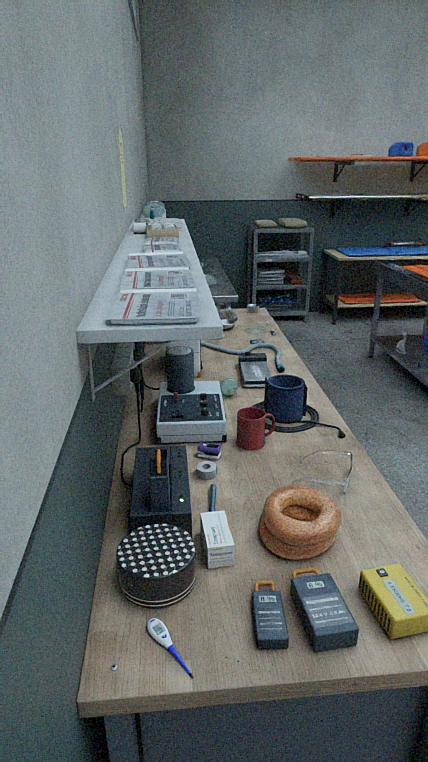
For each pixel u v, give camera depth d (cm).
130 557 94.9
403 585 91.8
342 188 546.3
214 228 550.4
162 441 146.8
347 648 85.7
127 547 97.4
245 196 540.4
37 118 68.0
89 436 99.5
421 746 100.4
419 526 247.5
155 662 83.4
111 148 165.4
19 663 51.4
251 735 96.7
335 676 81.0
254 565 103.3
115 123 183.4
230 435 152.2
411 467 295.0
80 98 105.4
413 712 98.5
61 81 85.7
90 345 105.3
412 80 511.4
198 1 469.0
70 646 75.1
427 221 568.9
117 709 78.9
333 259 576.0
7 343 51.7
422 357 401.9
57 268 76.7
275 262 571.2
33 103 66.2
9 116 55.5
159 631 87.7
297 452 143.2
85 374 97.8
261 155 525.9
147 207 325.7
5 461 49.6
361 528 113.5
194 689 79.1
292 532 101.4
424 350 416.6
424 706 98.1
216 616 91.8
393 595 89.6
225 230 552.3
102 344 124.0
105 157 147.0
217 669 82.2
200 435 146.7
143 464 124.1
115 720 84.3
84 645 85.8
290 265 574.1
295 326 546.4
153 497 106.1
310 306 595.4
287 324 553.2
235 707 93.1
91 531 97.4
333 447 145.6
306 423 157.6
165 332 90.9
